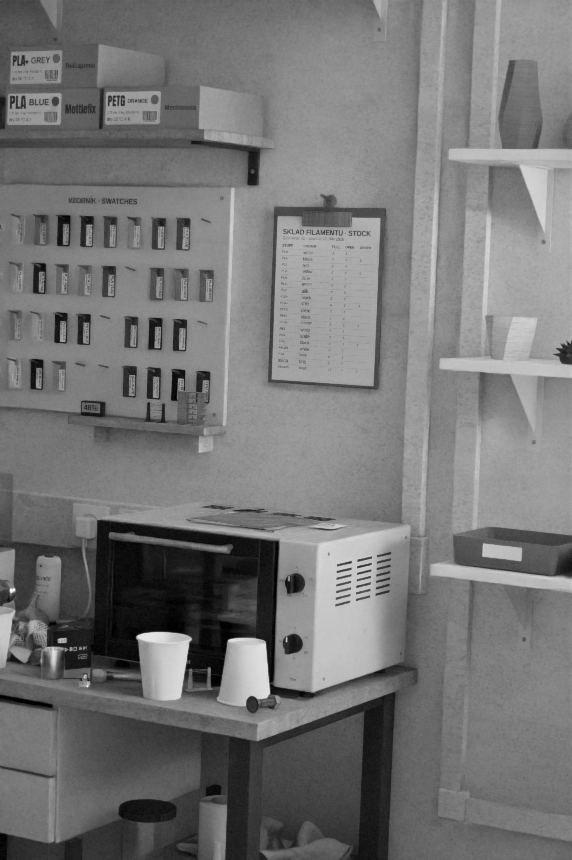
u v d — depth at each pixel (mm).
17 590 3962
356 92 3513
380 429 3525
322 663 3212
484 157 3175
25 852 3989
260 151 3620
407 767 3535
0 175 3928
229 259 3653
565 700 3372
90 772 3359
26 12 3873
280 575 3212
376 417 3528
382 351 3515
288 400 3619
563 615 3366
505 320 3238
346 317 3533
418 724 3519
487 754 3453
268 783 3685
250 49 3619
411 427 3469
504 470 3407
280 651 3220
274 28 3591
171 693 3175
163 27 3713
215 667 3284
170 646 3156
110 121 3513
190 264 3695
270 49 3598
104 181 3800
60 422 3885
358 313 3521
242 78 3631
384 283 3505
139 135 3471
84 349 3830
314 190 3567
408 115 3463
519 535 3362
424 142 3426
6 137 3620
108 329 3798
